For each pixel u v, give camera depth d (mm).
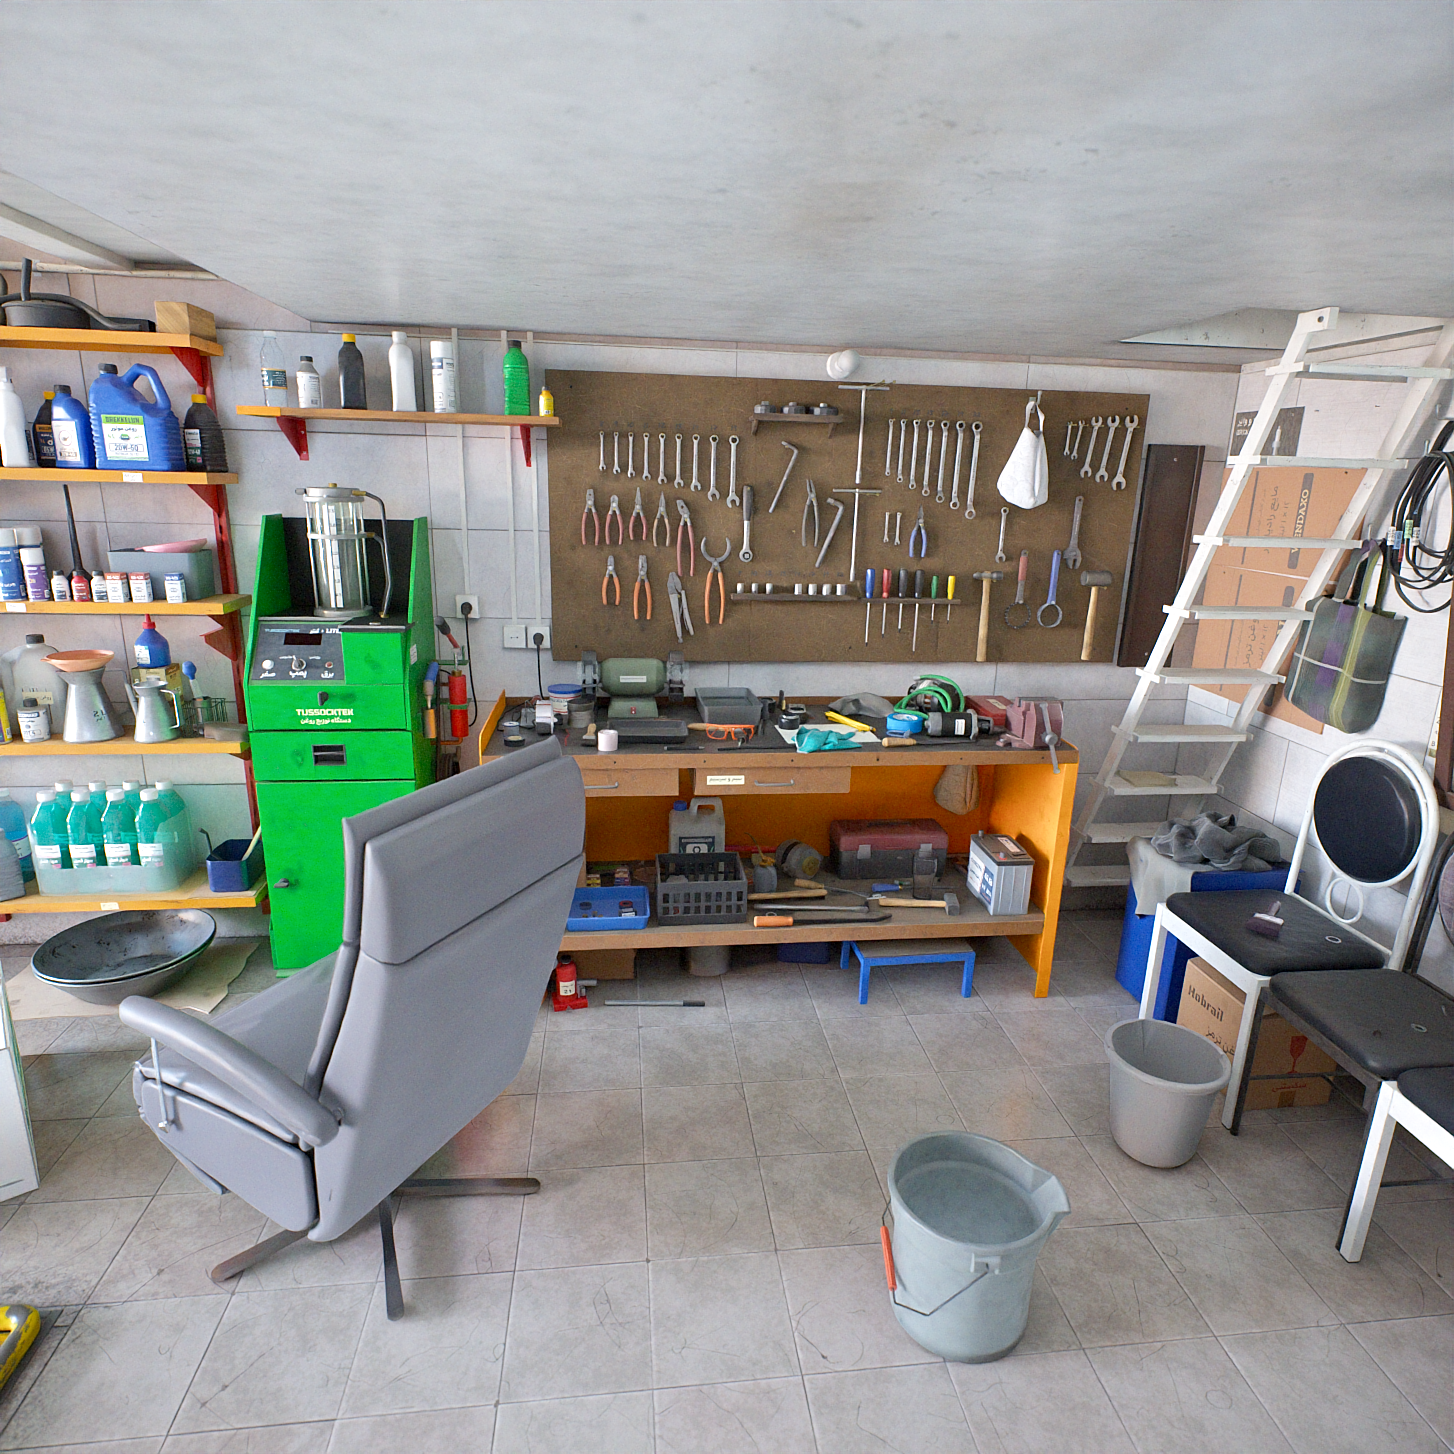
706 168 1314
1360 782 2495
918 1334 1823
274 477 2932
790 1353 1809
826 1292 1946
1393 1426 1700
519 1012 2056
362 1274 1958
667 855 3106
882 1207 2178
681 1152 2337
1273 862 2848
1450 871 2224
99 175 1426
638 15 881
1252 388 3155
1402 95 1009
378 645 2680
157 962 3101
